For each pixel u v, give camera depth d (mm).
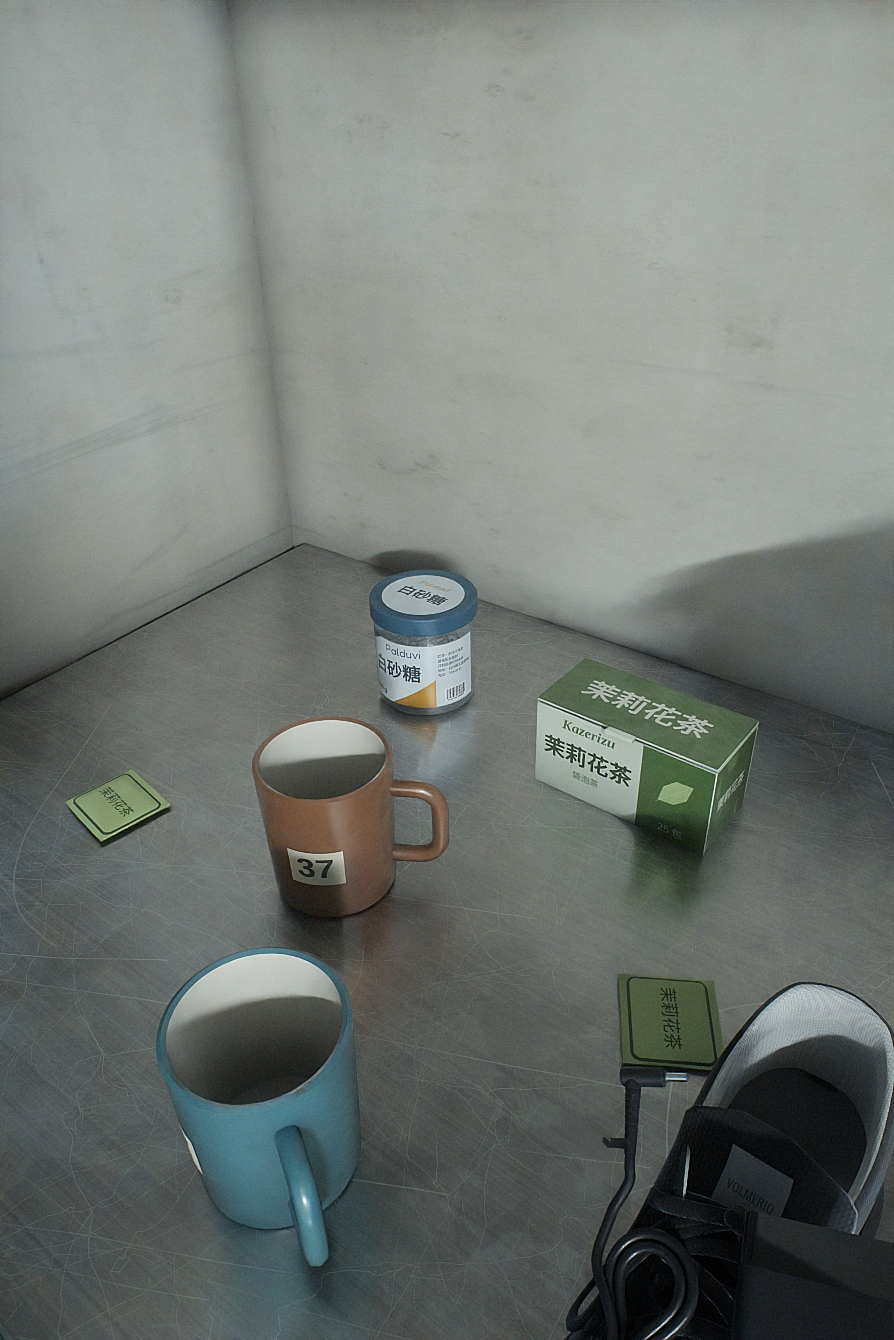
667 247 645
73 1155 447
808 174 574
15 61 652
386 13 690
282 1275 400
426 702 733
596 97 628
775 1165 328
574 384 735
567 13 615
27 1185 435
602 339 704
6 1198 430
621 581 793
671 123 607
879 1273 276
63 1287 398
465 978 528
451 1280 397
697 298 648
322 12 720
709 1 564
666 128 611
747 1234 298
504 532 845
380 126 735
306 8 727
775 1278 286
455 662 722
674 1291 307
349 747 588
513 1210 420
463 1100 466
